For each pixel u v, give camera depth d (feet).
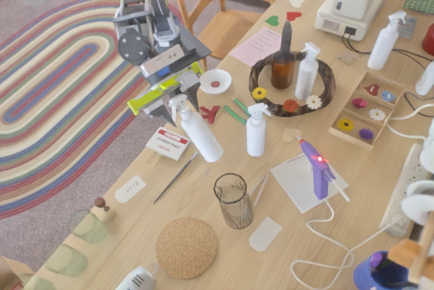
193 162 2.953
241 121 3.104
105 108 6.821
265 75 3.461
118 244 2.597
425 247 1.244
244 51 3.704
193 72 2.301
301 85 3.049
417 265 1.214
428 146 1.466
